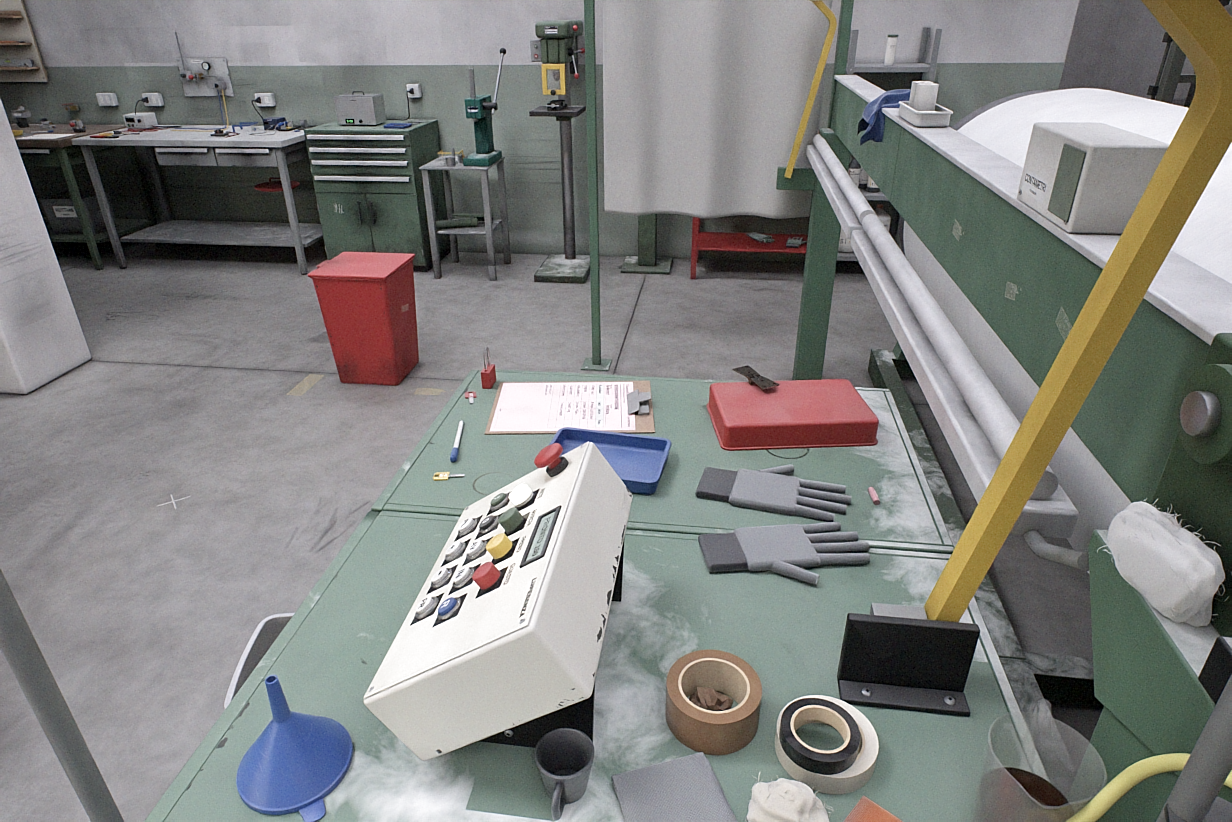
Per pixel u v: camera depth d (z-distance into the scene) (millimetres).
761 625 988
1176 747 600
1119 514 680
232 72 5460
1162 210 631
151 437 3332
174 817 762
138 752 1910
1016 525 895
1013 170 1300
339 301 3566
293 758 770
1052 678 1954
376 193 5146
